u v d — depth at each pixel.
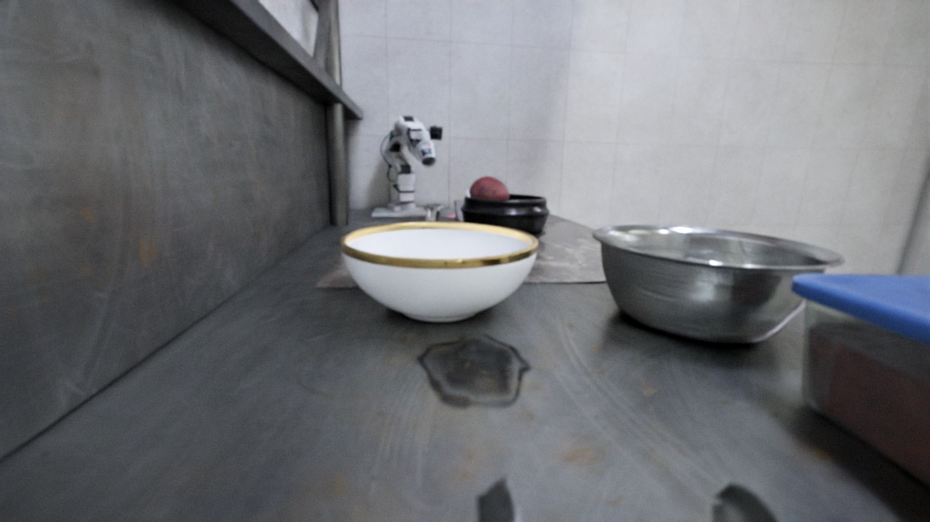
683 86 1.351
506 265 0.326
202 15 0.362
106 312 0.259
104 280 0.257
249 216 0.483
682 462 0.202
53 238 0.223
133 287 0.283
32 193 0.212
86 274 0.244
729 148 1.425
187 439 0.213
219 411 0.236
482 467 0.196
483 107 1.275
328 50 0.847
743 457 0.207
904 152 1.528
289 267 0.560
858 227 1.576
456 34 1.216
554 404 0.250
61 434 0.217
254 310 0.396
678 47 1.320
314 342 0.329
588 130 1.339
